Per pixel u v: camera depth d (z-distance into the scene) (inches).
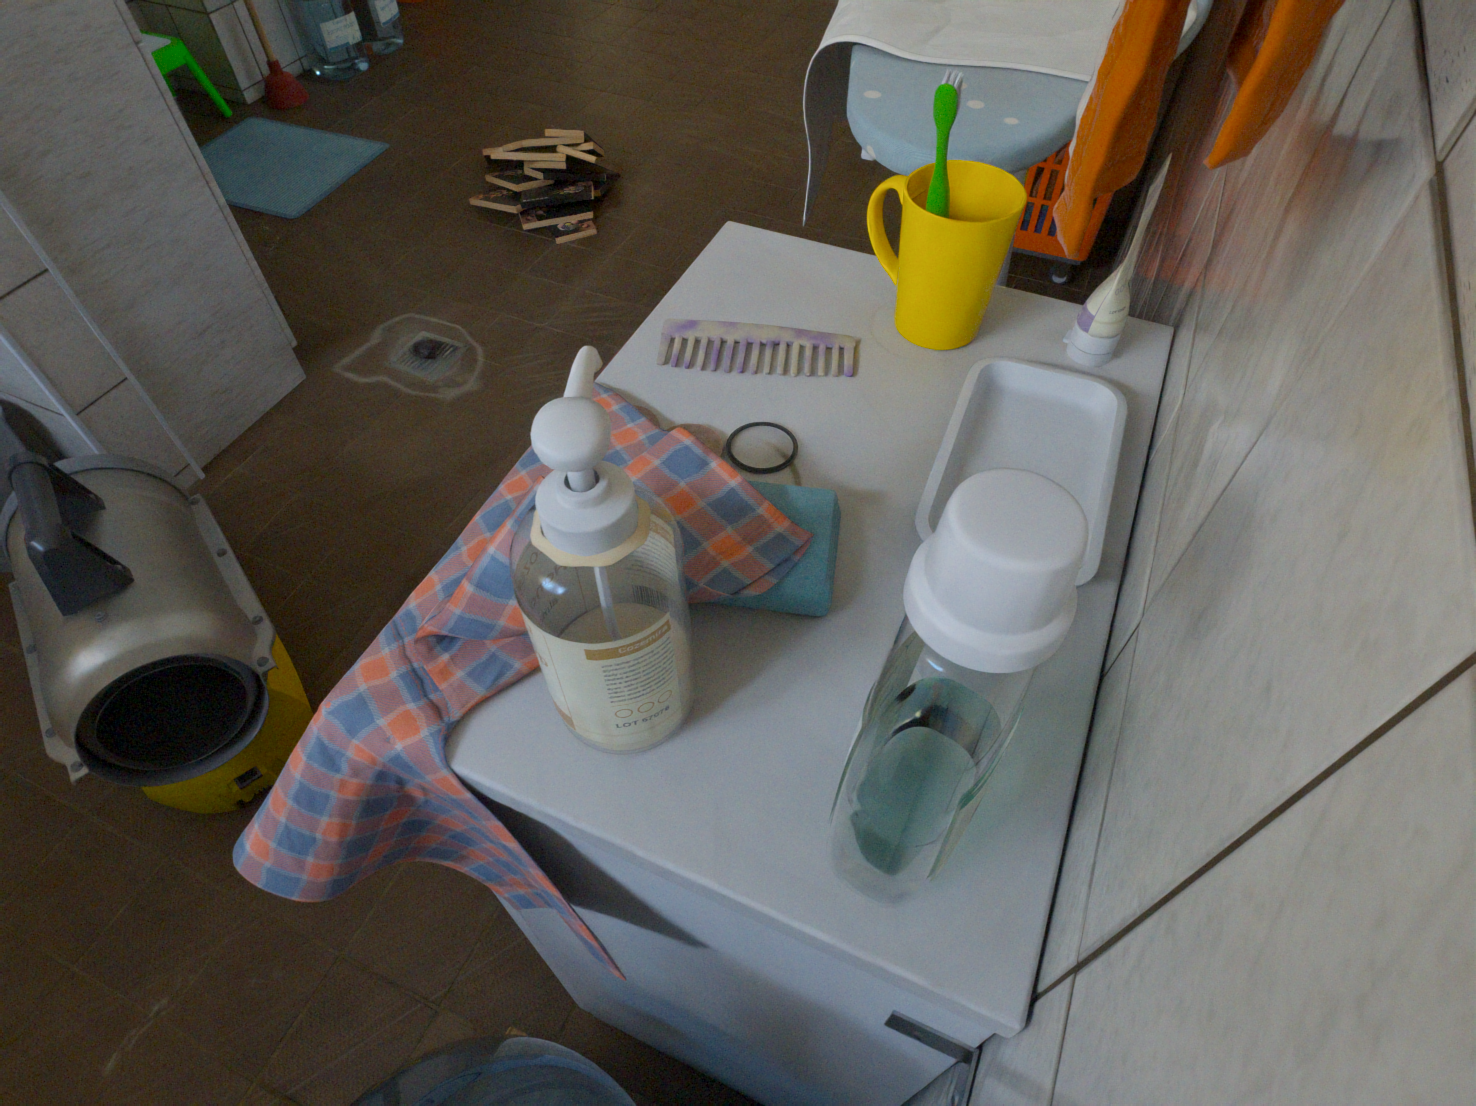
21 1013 41.93
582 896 20.20
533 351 73.08
